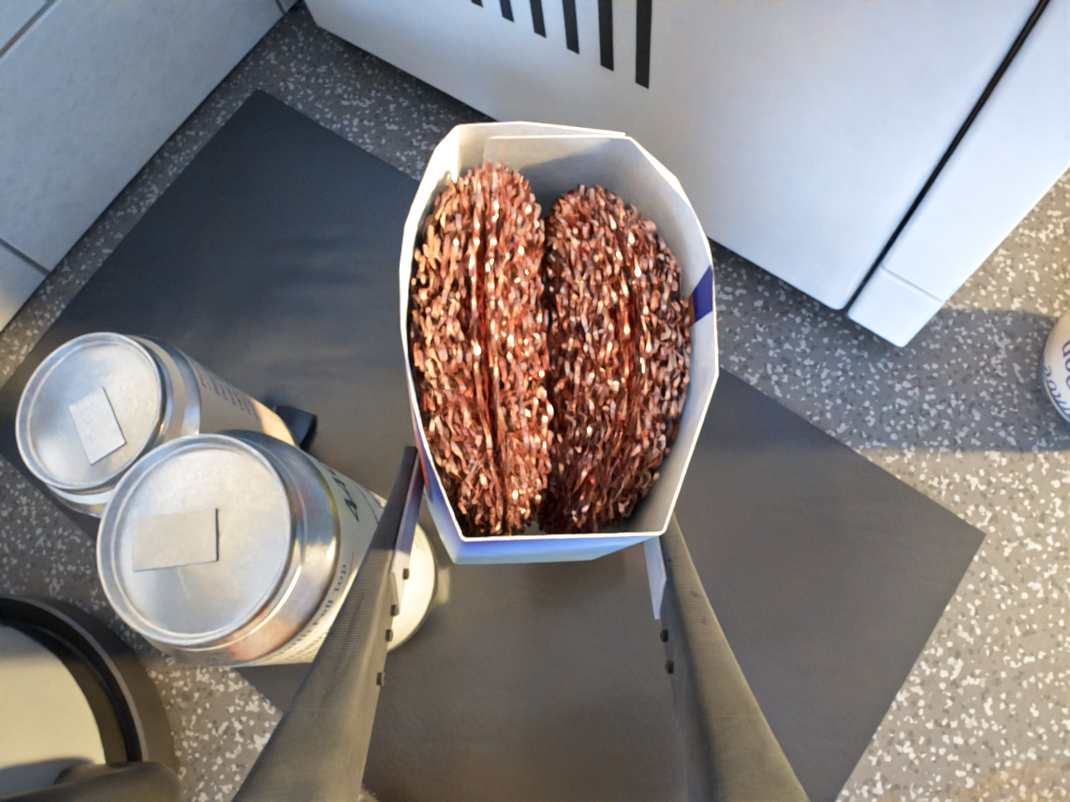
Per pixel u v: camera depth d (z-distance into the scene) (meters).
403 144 0.400
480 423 0.151
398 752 0.312
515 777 0.305
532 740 0.308
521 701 0.313
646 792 0.298
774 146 0.266
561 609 0.322
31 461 0.242
